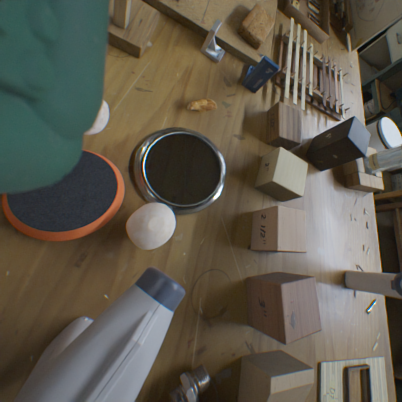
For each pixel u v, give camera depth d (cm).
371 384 35.7
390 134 155.0
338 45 68.7
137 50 30.0
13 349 17.9
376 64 257.1
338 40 69.8
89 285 21.5
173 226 23.7
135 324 11.0
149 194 26.3
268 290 25.9
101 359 9.9
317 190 43.4
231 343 26.8
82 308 20.8
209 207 30.4
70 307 20.4
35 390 9.0
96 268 22.2
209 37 35.3
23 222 18.3
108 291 22.1
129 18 29.9
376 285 35.6
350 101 61.9
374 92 214.1
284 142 38.8
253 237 31.9
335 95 53.1
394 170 186.2
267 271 32.3
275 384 22.4
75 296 20.8
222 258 29.3
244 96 40.4
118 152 26.4
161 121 30.4
